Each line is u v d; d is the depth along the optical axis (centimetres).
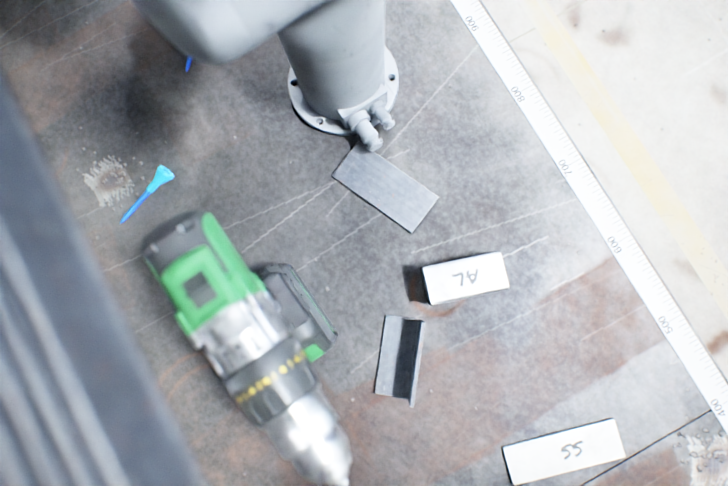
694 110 144.4
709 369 52.3
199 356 54.7
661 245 140.4
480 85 56.9
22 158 16.6
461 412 53.0
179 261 32.9
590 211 54.7
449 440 52.7
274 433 32.7
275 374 32.3
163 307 55.5
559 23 148.9
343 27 37.0
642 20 148.1
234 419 53.8
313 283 55.1
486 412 52.9
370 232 55.5
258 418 32.5
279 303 47.4
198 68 58.5
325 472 32.4
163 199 56.9
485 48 57.3
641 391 52.5
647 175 142.8
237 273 33.5
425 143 56.4
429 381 53.5
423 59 57.5
